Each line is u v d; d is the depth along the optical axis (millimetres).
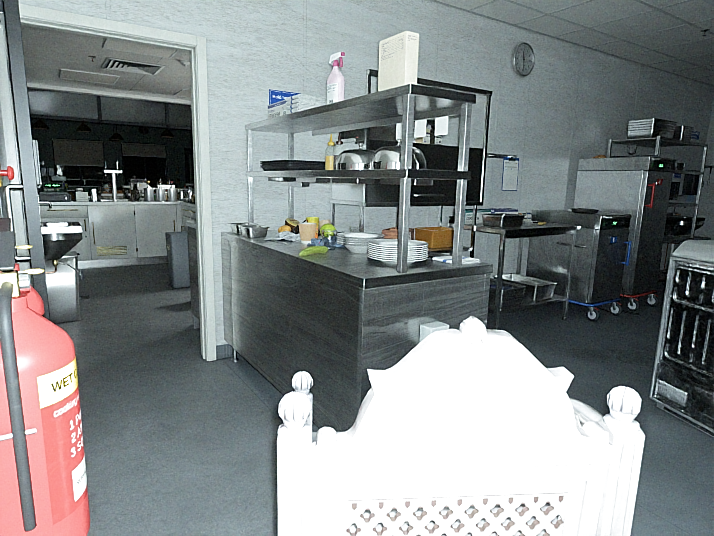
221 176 3090
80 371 3024
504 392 880
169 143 16001
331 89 2326
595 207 4998
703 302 2413
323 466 885
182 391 2775
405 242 1807
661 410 2675
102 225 6413
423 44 3800
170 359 3258
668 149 6249
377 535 945
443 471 916
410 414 874
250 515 1764
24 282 720
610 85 5295
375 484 910
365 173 1960
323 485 901
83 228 6296
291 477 878
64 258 3924
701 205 7820
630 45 4844
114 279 5739
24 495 690
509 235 3793
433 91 1741
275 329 2455
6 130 2435
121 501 1824
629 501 951
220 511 1782
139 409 2548
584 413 1056
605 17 4062
